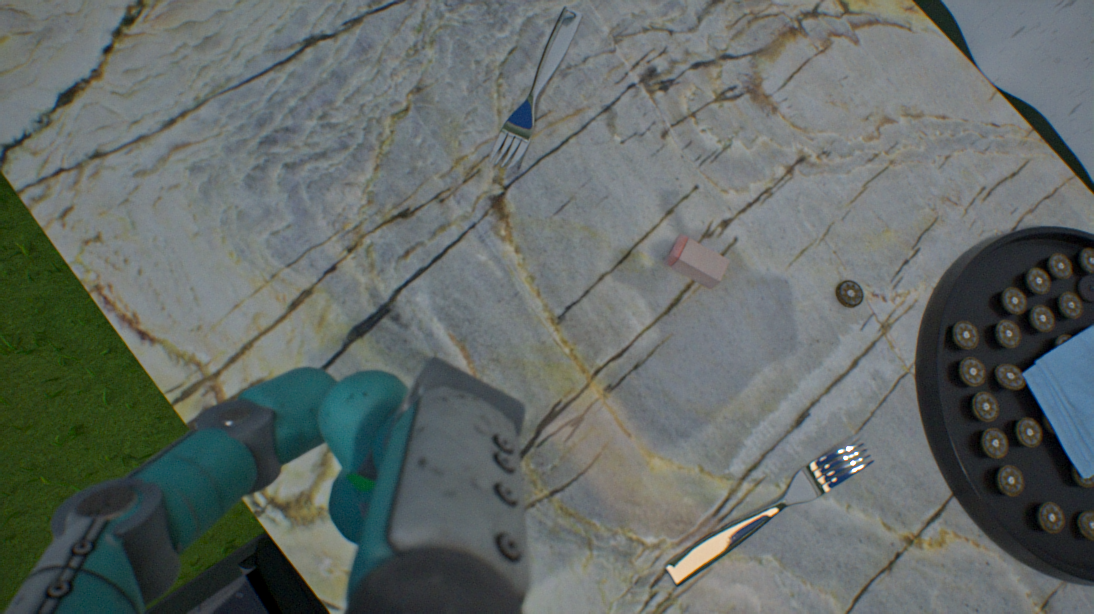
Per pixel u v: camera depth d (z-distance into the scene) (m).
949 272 0.624
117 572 0.102
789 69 0.666
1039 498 0.580
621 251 0.585
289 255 0.536
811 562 0.543
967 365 0.592
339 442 0.133
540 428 0.534
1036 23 0.637
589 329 0.562
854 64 0.682
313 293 0.531
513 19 0.627
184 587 0.973
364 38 0.596
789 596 0.533
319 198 0.552
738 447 0.557
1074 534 0.577
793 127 0.649
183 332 0.507
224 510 0.133
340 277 0.538
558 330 0.557
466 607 0.057
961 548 0.568
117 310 0.503
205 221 0.531
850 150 0.653
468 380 0.106
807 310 0.601
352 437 0.132
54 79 0.540
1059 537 0.574
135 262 0.514
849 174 0.646
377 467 0.126
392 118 0.581
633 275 0.581
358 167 0.564
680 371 0.566
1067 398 0.596
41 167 0.520
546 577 0.506
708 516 0.539
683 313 0.580
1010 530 0.551
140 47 0.559
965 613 0.554
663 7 0.660
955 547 0.567
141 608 0.105
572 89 0.618
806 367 0.586
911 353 0.607
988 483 0.576
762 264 0.605
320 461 0.501
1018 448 0.589
